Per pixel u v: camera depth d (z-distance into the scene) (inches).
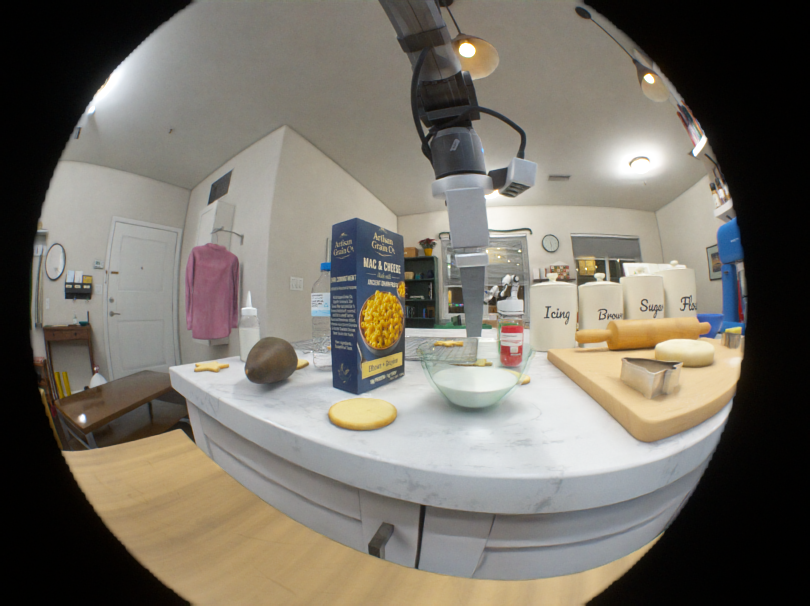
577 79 35.72
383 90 56.65
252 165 74.54
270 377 10.37
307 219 84.95
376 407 8.75
